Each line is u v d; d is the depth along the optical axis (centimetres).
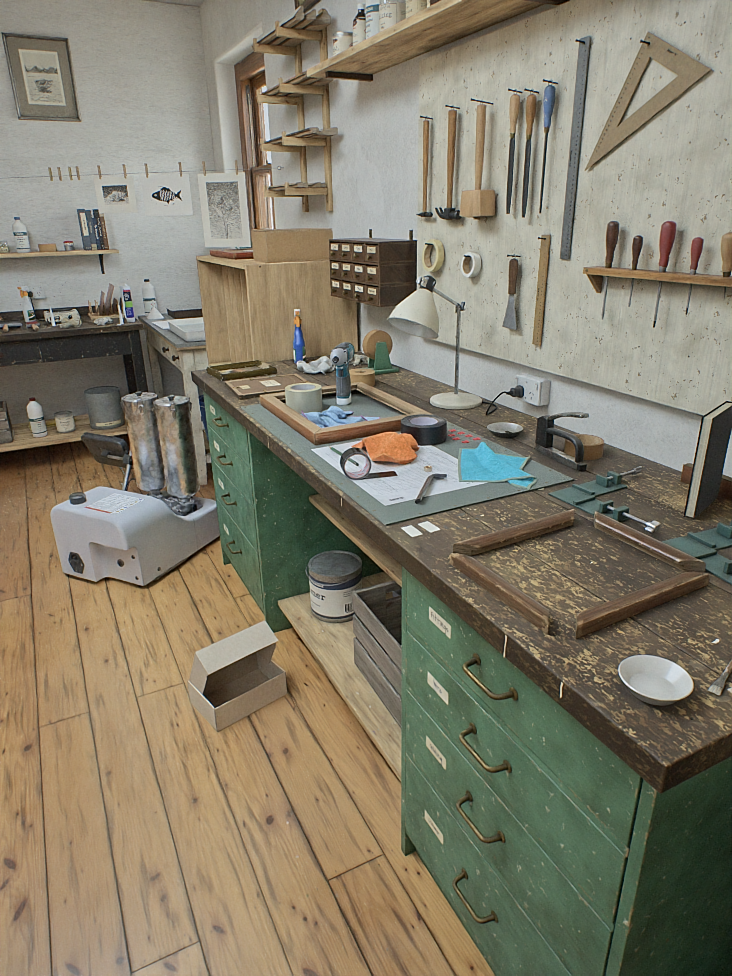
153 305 447.1
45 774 189.8
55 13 391.1
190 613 265.9
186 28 423.2
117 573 285.8
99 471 418.4
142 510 277.0
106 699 219.2
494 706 111.0
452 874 139.4
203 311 350.3
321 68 240.4
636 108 147.8
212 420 248.6
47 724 208.8
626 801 85.7
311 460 167.3
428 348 252.7
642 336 158.1
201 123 445.5
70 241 423.1
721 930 107.1
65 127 412.1
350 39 237.8
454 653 120.1
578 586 109.5
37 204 419.2
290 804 180.0
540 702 98.8
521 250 190.4
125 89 419.6
